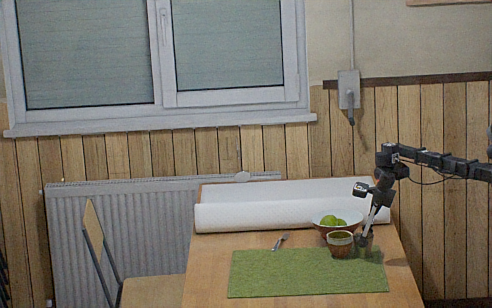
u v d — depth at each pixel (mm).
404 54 4722
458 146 4828
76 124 4837
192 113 4893
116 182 4800
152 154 4845
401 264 3710
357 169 4858
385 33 4699
